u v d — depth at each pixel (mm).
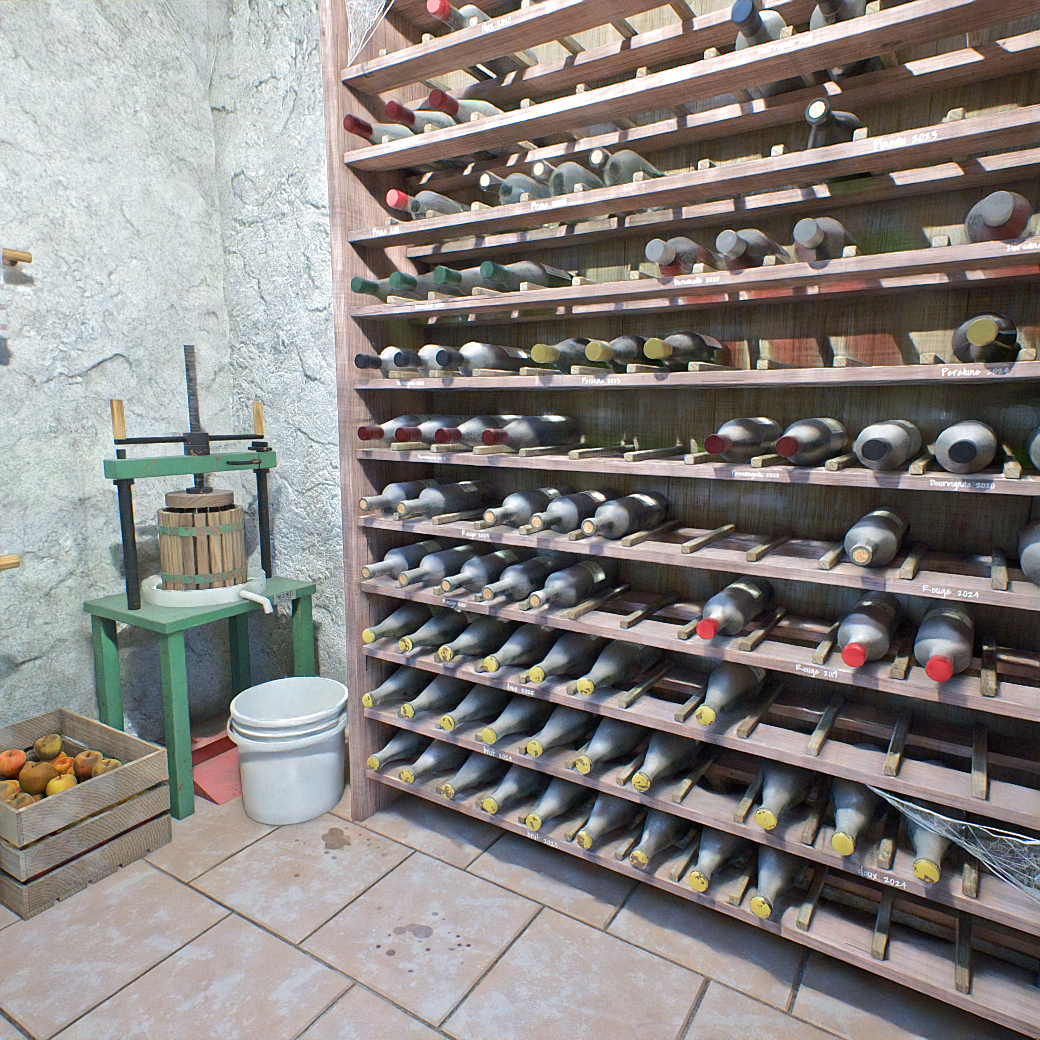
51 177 1801
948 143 968
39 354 1808
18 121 1734
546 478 1654
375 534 1671
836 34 1003
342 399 1571
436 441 1543
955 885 1089
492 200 1632
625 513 1327
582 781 1387
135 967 1301
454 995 1232
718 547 1371
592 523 1263
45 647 1875
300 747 1688
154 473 1744
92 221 1880
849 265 1028
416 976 1271
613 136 1376
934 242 978
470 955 1318
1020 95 1123
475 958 1311
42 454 1830
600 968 1290
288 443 2155
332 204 1510
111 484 1976
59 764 1765
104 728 1742
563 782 1509
